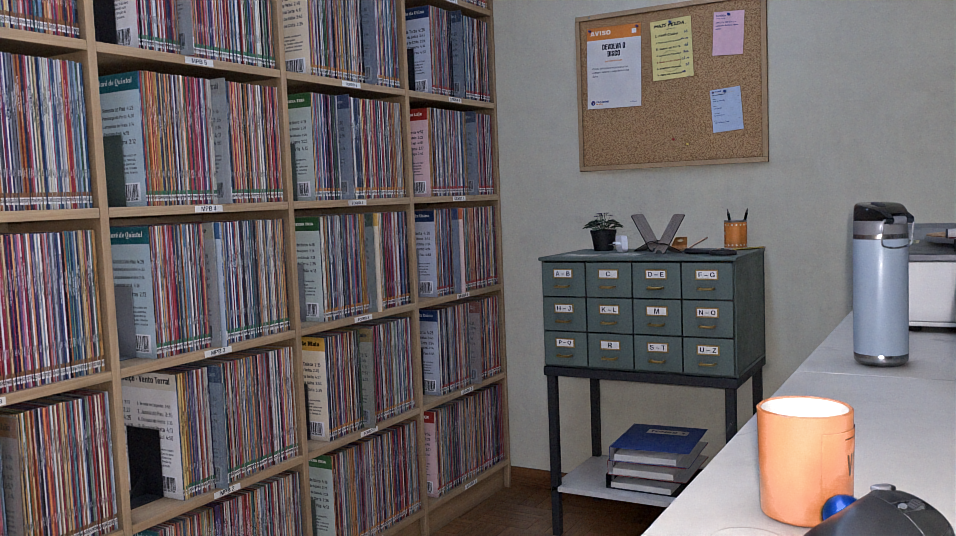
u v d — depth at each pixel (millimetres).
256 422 2332
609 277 2848
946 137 2713
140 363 2002
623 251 3053
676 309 2748
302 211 2965
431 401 3066
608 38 3209
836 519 636
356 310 2708
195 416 2157
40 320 1793
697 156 3088
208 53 2180
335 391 2628
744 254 2736
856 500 652
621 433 3342
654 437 3044
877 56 2788
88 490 1891
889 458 909
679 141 3115
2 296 1723
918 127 2749
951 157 2712
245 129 2292
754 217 3023
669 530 740
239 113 2273
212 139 2200
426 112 3061
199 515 2169
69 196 1850
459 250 3199
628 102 3194
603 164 3265
